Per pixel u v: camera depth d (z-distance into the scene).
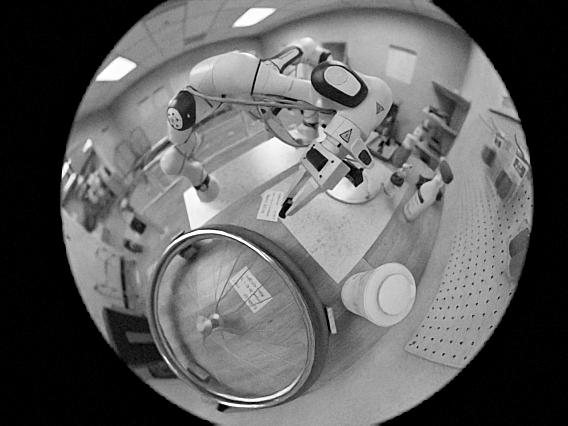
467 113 0.356
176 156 0.416
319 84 0.186
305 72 2.718
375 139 0.721
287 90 0.282
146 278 0.894
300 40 0.319
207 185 0.644
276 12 1.009
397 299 0.151
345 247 0.389
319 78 0.178
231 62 0.164
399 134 2.024
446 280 0.163
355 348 0.205
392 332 0.204
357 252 0.376
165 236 1.291
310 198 0.308
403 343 0.135
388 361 0.113
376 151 0.623
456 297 0.096
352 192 0.509
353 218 0.445
